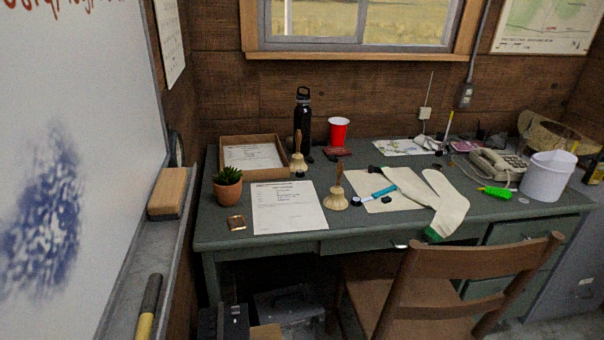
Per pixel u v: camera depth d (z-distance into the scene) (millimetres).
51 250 248
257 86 1357
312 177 1181
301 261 1834
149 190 525
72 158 290
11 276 204
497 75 1554
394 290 733
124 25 451
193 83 1246
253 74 1329
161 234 463
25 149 226
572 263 1332
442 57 1399
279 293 1264
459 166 1294
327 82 1407
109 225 361
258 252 938
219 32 1228
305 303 1227
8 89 212
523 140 1325
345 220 959
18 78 223
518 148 1344
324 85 1412
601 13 1486
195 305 969
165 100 740
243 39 1240
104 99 369
